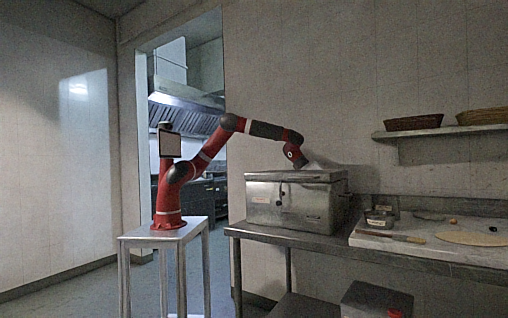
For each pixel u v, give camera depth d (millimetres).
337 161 1515
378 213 996
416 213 1089
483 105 1140
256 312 1803
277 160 1747
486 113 985
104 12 2749
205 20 2218
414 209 1266
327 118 1543
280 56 1715
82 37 2600
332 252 845
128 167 2827
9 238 2077
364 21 1412
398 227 931
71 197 2478
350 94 1464
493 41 1116
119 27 2865
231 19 1947
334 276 1541
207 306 1538
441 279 1242
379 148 1384
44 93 2307
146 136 2806
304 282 1654
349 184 1479
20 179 2146
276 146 1749
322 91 1557
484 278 630
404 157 1319
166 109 3842
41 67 2292
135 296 2076
